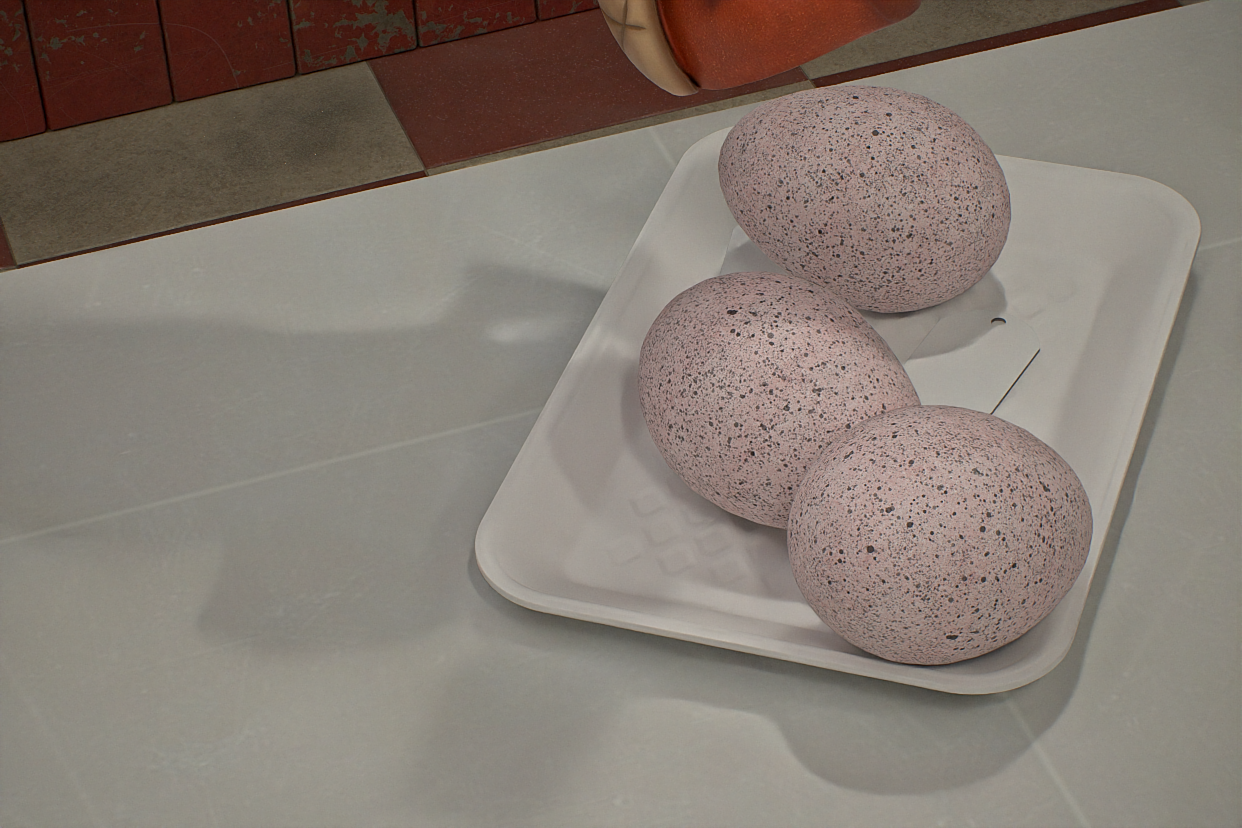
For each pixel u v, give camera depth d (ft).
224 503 2.579
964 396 2.620
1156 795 2.273
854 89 2.665
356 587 2.490
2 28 7.310
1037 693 2.361
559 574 2.465
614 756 2.329
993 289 2.742
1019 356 2.658
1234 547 2.479
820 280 2.663
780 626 2.398
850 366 2.402
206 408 2.679
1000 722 2.338
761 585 2.454
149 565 2.523
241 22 7.519
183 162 7.401
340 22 7.614
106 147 7.466
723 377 2.399
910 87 3.018
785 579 2.460
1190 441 2.583
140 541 2.546
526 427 2.638
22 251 7.147
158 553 2.534
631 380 2.638
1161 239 2.732
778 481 2.403
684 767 2.317
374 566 2.509
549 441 2.545
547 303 2.773
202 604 2.483
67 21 7.357
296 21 7.570
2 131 7.475
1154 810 2.261
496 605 2.466
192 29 7.485
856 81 3.031
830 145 2.620
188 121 7.538
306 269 2.831
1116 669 2.377
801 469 2.393
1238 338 2.688
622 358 2.646
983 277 2.756
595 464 2.559
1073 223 2.781
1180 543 2.485
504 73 7.640
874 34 7.701
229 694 2.401
